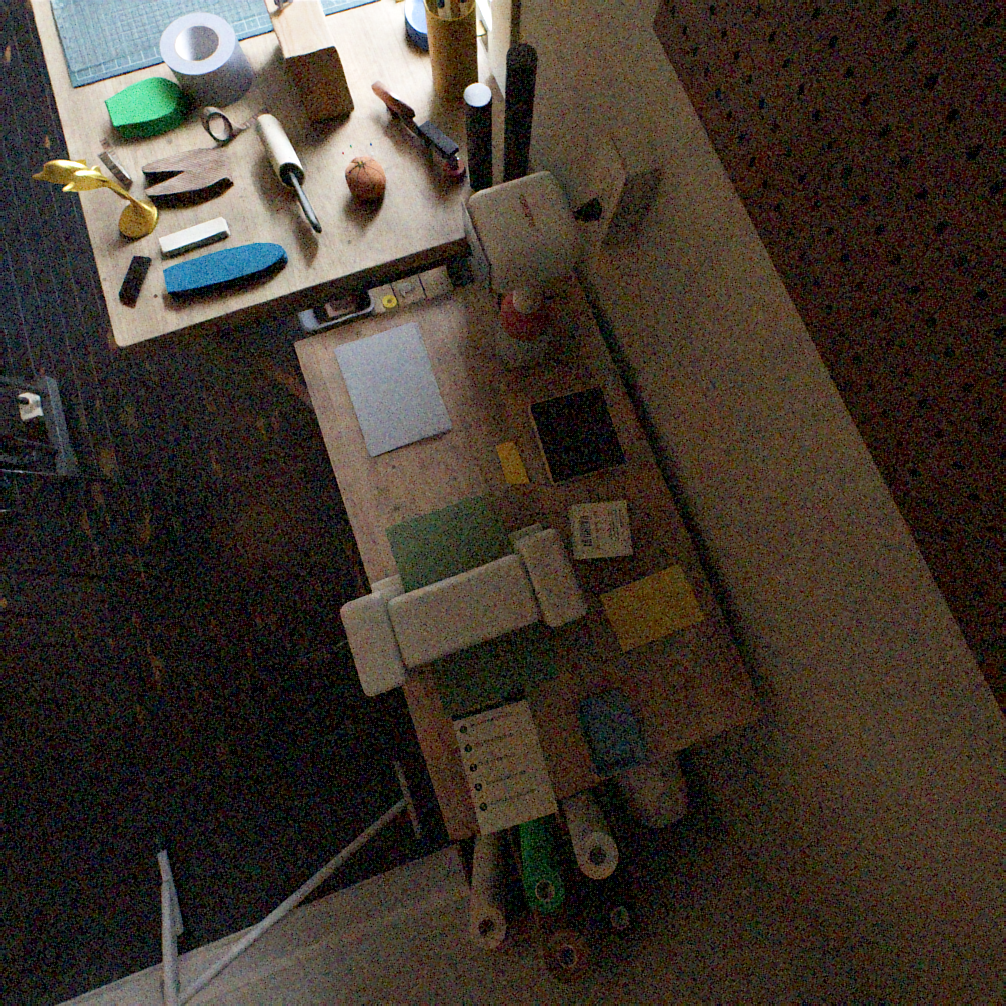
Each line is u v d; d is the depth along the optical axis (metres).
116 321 0.616
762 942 0.781
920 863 0.437
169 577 1.443
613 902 0.826
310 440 1.517
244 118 0.668
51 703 1.382
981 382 0.234
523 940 0.954
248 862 1.315
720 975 0.754
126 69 0.677
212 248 0.634
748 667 0.646
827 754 0.528
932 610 0.328
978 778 0.340
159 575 1.444
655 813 1.016
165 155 0.658
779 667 0.563
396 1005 0.912
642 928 0.885
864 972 0.631
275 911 1.004
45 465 1.500
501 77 0.727
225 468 1.501
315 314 1.343
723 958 0.778
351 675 1.398
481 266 0.423
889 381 0.281
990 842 0.350
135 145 0.660
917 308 0.251
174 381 1.548
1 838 1.323
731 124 0.327
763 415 0.429
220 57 0.627
